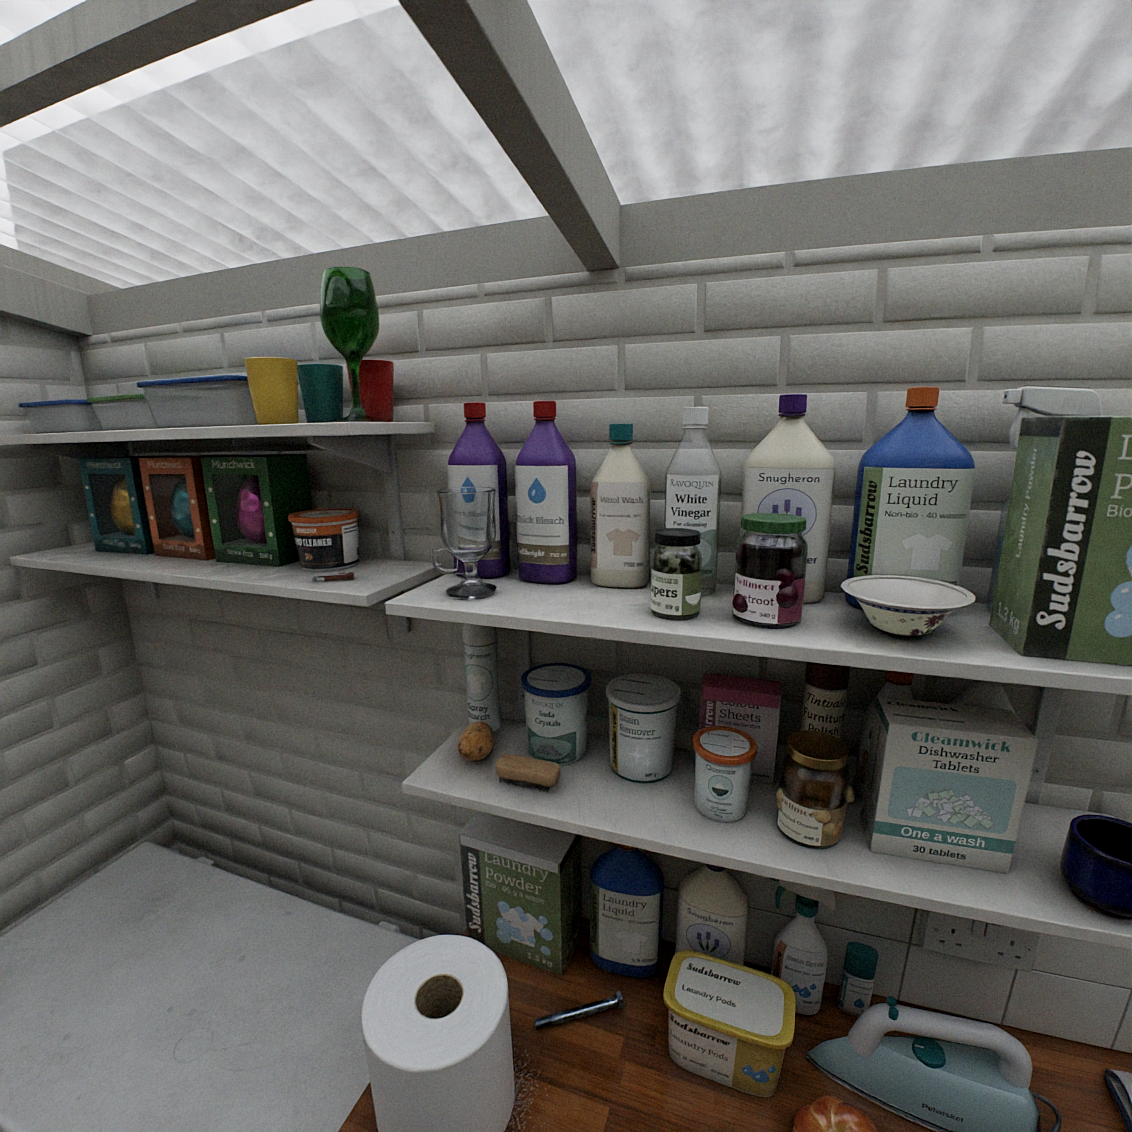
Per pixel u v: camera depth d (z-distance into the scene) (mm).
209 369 1094
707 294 763
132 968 1022
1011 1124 671
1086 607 523
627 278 794
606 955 950
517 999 914
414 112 2341
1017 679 529
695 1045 781
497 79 456
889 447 655
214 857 1456
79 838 1267
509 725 991
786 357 751
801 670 832
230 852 1424
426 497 986
